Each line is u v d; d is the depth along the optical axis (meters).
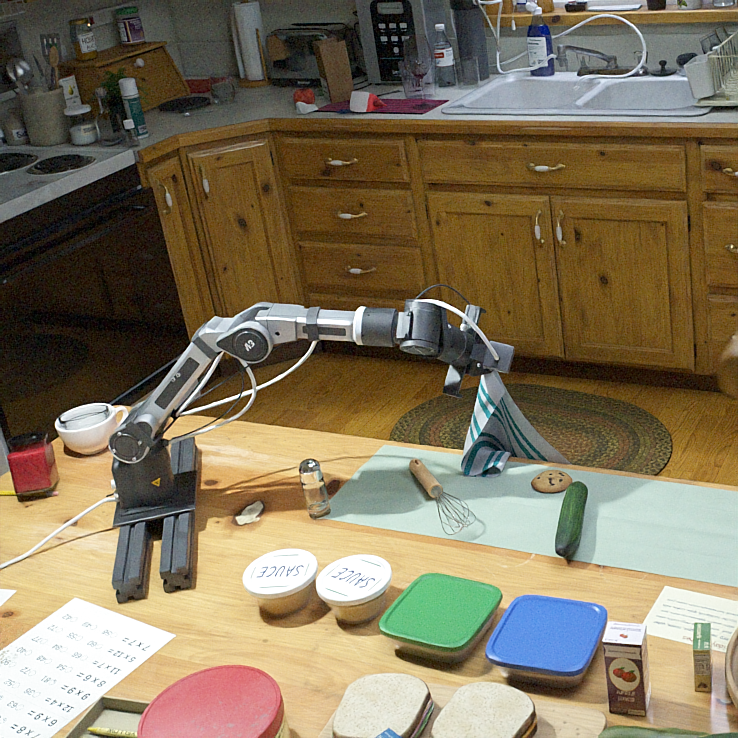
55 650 1.644
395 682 1.445
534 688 1.484
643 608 1.609
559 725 1.398
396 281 3.907
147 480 1.865
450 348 1.785
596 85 3.771
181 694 1.425
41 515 1.984
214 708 1.397
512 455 2.059
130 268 3.555
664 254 3.496
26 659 1.631
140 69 4.114
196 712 1.393
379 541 1.818
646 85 3.806
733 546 1.717
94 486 2.057
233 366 4.175
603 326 3.683
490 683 1.428
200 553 1.834
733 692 1.390
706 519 1.785
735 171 3.293
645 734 1.342
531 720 1.373
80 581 1.794
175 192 3.762
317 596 1.703
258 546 1.836
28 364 3.216
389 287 3.929
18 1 3.557
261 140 3.854
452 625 1.550
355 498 1.938
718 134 3.262
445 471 1.991
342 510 1.908
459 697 1.410
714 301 3.489
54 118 3.735
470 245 3.746
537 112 3.524
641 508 1.828
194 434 1.909
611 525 1.796
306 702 1.499
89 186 3.434
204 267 3.938
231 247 3.936
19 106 3.906
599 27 3.931
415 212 3.784
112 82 3.795
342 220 3.887
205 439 2.179
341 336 1.743
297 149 3.836
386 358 4.187
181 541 1.796
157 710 1.403
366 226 3.860
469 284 3.810
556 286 3.685
